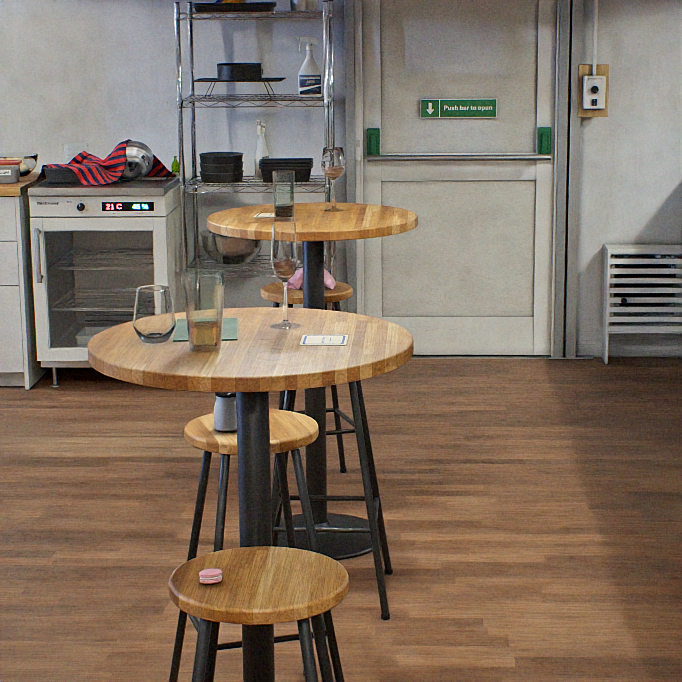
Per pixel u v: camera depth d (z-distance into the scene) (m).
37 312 7.111
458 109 7.521
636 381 7.261
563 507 5.515
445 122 7.552
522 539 5.200
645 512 5.453
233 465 6.046
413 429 6.512
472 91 7.514
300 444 3.717
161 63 7.580
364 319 3.433
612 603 4.652
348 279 7.698
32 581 4.877
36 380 7.361
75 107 7.652
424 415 6.723
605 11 7.420
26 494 5.724
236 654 4.324
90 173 7.094
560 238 7.600
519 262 7.675
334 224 4.827
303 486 3.773
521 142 7.552
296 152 7.640
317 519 5.192
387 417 6.699
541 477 5.855
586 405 6.855
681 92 7.480
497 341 7.752
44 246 7.049
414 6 7.445
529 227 7.636
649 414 6.700
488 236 7.656
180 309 7.415
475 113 7.521
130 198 6.982
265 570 2.859
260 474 3.288
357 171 7.592
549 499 5.603
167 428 6.568
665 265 8.184
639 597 4.695
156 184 7.068
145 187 6.964
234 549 2.968
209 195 7.705
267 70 7.567
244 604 2.702
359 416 4.515
